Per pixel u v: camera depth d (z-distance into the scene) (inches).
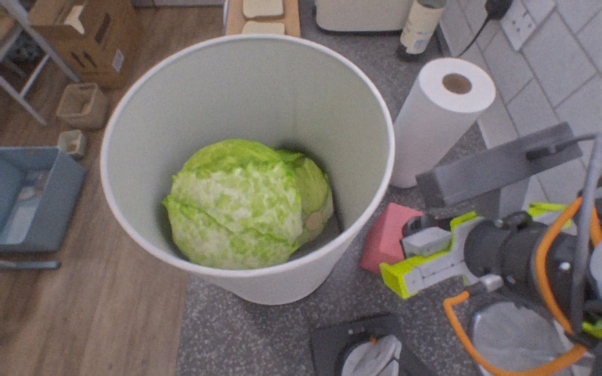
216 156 10.25
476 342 16.82
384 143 9.90
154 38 83.54
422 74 15.02
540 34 18.51
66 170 57.49
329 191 17.10
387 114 9.26
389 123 9.10
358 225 7.59
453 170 7.80
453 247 9.90
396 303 18.22
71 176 58.85
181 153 14.08
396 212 15.62
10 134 68.29
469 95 14.36
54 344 48.58
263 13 29.30
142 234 8.94
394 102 25.70
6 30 58.42
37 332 49.40
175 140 13.25
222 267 10.18
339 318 17.85
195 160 10.79
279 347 17.16
